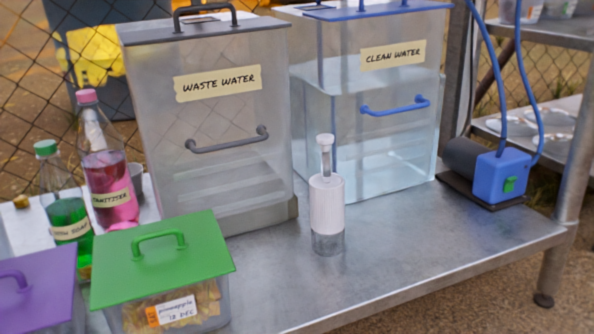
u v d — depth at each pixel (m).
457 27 1.037
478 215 0.833
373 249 0.758
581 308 0.874
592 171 1.043
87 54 1.936
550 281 0.849
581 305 0.881
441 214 0.843
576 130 0.730
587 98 0.700
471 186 0.920
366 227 0.818
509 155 0.841
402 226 0.814
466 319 0.865
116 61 1.956
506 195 0.851
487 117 1.393
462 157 0.907
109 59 1.942
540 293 0.901
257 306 0.651
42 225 0.885
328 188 0.688
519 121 1.348
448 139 1.151
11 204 0.970
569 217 0.784
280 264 0.735
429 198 0.898
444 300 0.914
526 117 1.374
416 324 0.860
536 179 1.296
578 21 1.155
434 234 0.787
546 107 1.444
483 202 0.862
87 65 1.961
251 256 0.759
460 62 1.059
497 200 0.846
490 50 0.796
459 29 1.032
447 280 0.701
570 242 0.804
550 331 0.828
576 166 0.745
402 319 0.874
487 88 1.535
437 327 0.851
